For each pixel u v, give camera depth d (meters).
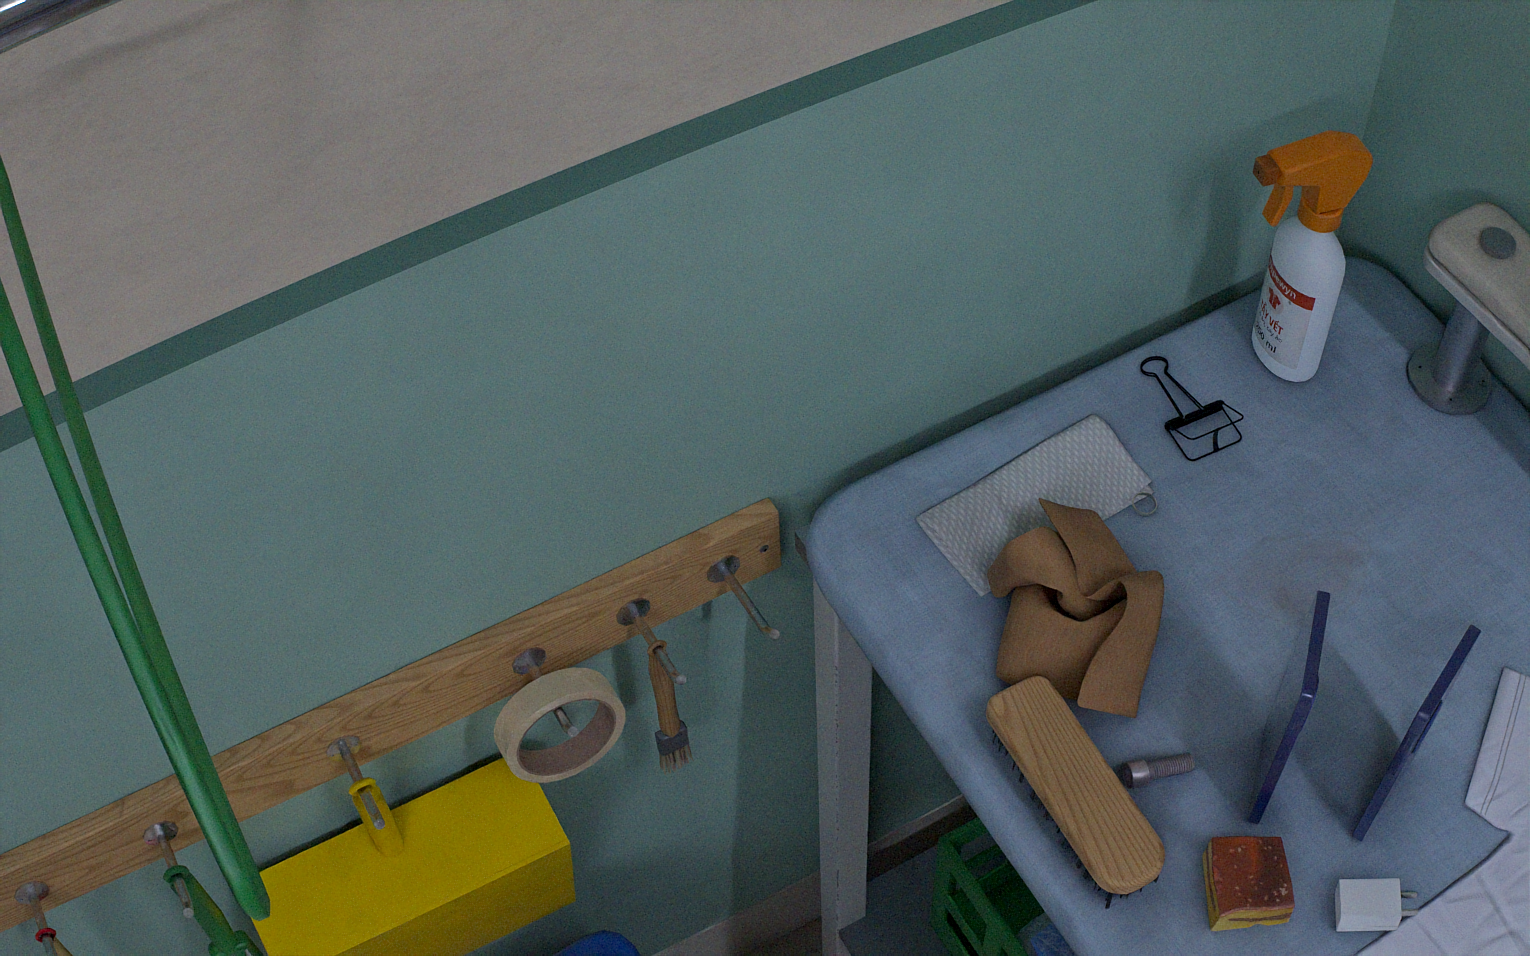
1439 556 1.224
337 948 1.282
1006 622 1.184
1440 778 1.114
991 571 1.202
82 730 1.105
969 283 1.261
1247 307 1.376
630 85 0.968
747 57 0.997
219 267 0.906
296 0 0.814
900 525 1.257
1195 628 1.196
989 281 1.272
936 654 1.191
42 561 0.982
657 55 0.962
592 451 1.179
